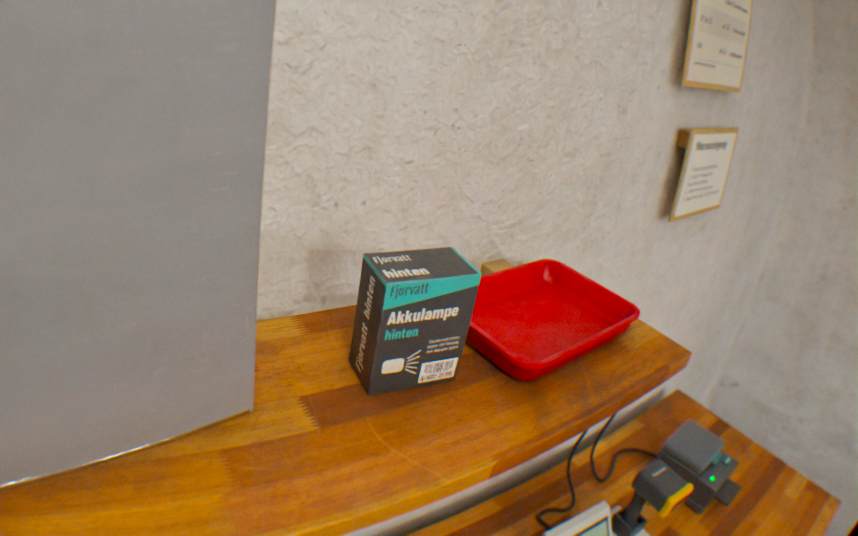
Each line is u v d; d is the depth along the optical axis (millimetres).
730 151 923
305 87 539
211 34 313
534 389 468
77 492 304
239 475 351
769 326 1325
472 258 708
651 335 554
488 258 722
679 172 907
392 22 558
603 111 747
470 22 598
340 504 334
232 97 334
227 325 379
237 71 331
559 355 472
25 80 250
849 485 896
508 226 720
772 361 1294
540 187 726
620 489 885
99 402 324
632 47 740
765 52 993
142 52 289
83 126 278
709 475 794
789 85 1127
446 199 658
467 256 703
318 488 347
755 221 1218
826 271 1150
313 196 578
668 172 884
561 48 674
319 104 551
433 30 581
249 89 340
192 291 352
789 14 1039
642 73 768
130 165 302
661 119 825
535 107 679
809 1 1060
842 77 1051
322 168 571
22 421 288
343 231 606
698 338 1254
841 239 1106
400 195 627
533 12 635
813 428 1093
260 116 351
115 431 338
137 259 320
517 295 635
